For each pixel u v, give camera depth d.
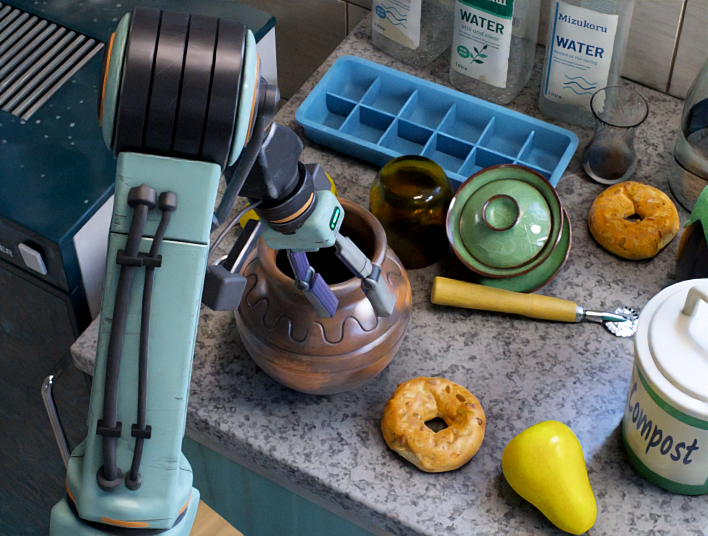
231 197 0.601
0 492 1.710
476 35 1.314
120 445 0.605
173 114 0.551
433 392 1.106
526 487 1.026
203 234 0.577
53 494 1.595
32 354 1.334
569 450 1.024
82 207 1.164
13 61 1.297
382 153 1.277
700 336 0.994
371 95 1.352
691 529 1.042
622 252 1.222
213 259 1.232
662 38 1.335
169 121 0.552
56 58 1.299
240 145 0.570
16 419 1.487
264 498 1.208
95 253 1.206
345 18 1.567
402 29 1.376
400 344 1.090
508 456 1.036
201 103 0.551
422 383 1.108
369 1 1.526
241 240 0.874
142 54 0.546
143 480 0.611
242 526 1.280
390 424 1.083
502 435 1.105
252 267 1.075
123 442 0.605
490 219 1.154
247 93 0.557
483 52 1.325
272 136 0.851
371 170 1.308
